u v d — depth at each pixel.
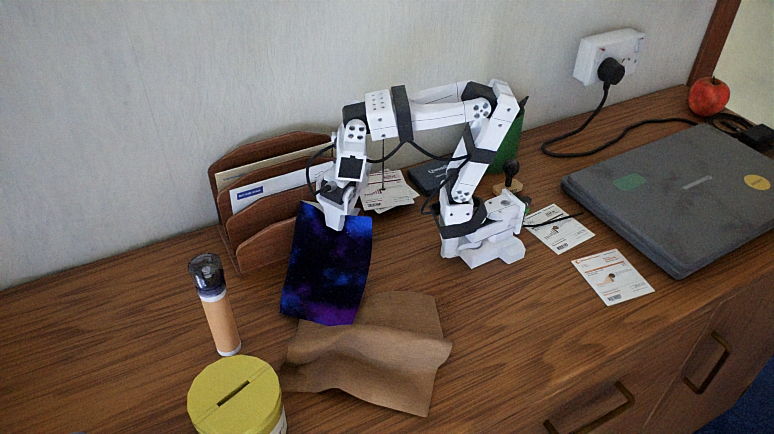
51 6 0.567
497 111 0.596
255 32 0.688
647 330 0.676
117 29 0.611
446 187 0.700
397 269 0.752
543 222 0.824
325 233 0.718
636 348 0.687
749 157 0.897
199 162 0.759
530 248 0.784
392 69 0.816
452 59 0.856
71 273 0.741
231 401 0.507
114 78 0.641
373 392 0.598
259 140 0.783
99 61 0.622
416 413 0.588
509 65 0.919
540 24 0.897
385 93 0.615
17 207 0.676
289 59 0.731
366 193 0.842
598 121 1.041
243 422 0.492
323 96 0.789
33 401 0.597
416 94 0.622
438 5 0.787
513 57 0.912
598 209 0.817
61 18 0.578
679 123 1.040
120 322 0.681
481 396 0.609
